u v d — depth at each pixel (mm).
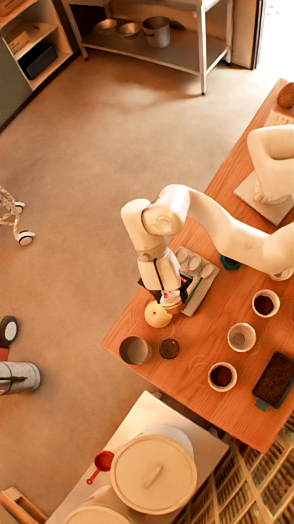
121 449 974
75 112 2598
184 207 665
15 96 2526
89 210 2206
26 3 1996
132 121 2446
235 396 852
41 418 1748
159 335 952
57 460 1640
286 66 2453
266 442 787
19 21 2579
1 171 2499
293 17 2745
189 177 2173
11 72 2339
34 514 1499
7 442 1714
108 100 2585
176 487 903
